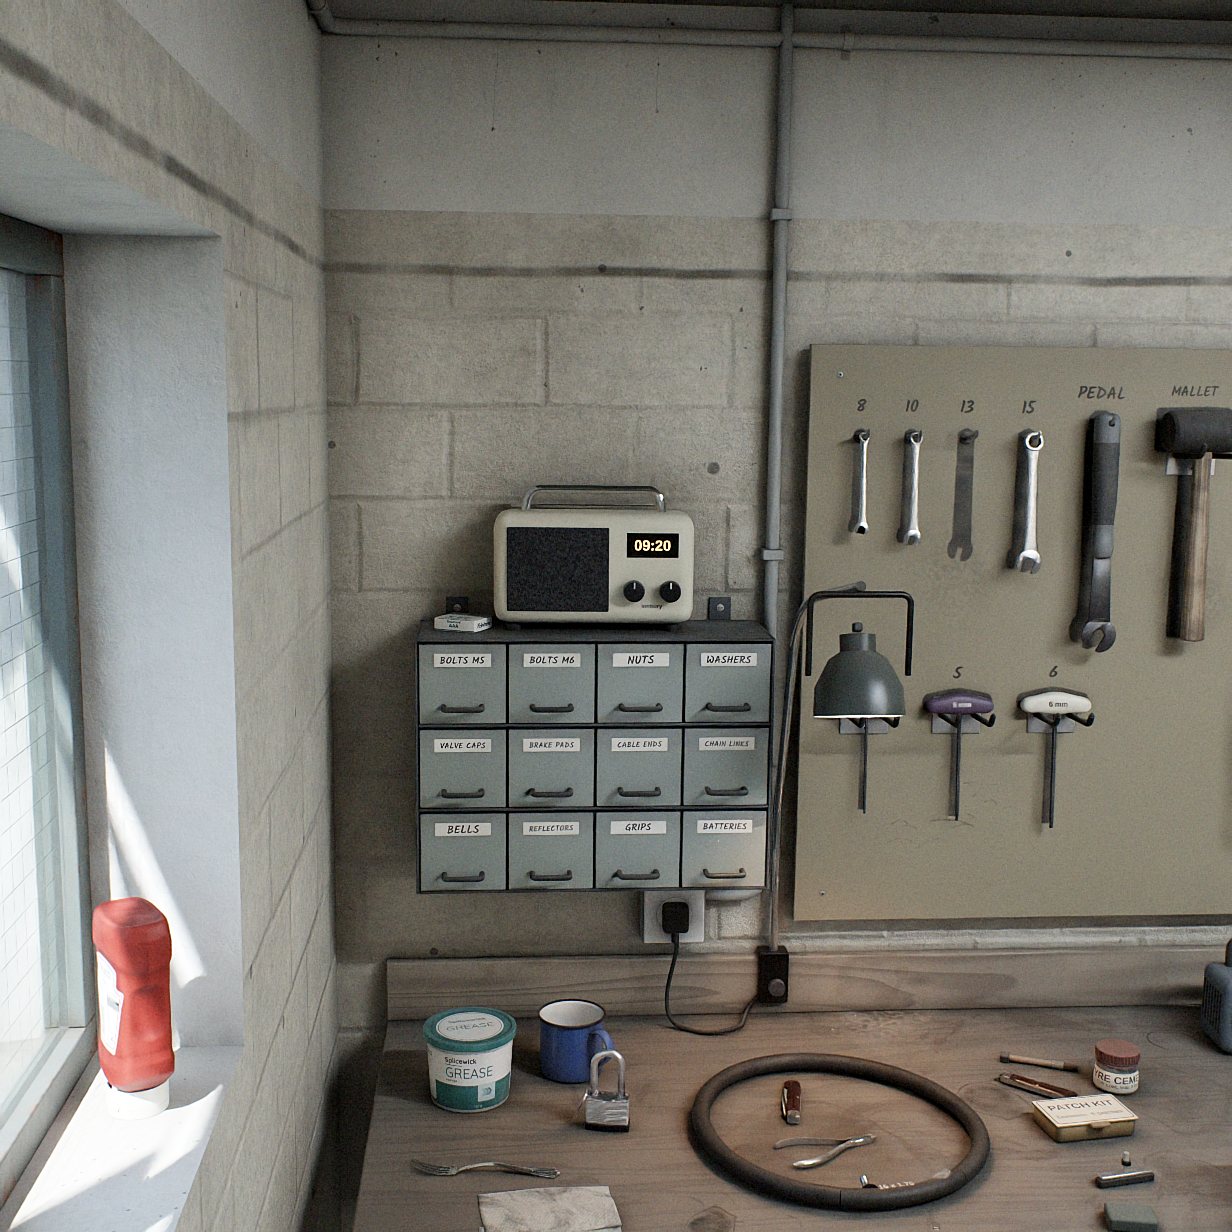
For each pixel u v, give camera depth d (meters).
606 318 1.999
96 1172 1.119
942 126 1.992
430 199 1.959
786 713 2.049
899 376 2.008
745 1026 2.098
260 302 1.427
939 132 1.993
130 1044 1.173
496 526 1.932
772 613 2.054
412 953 2.114
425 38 1.928
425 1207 1.629
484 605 2.046
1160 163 2.021
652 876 1.934
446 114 1.944
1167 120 2.013
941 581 2.056
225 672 1.283
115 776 1.290
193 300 1.234
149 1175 1.116
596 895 2.121
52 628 1.232
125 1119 1.198
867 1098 1.890
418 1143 1.766
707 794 1.930
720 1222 1.605
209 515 1.262
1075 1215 1.628
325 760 1.967
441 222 1.964
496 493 2.024
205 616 1.274
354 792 2.073
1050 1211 1.635
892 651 2.066
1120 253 2.036
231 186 1.271
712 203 1.986
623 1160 1.733
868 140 1.988
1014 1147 1.772
